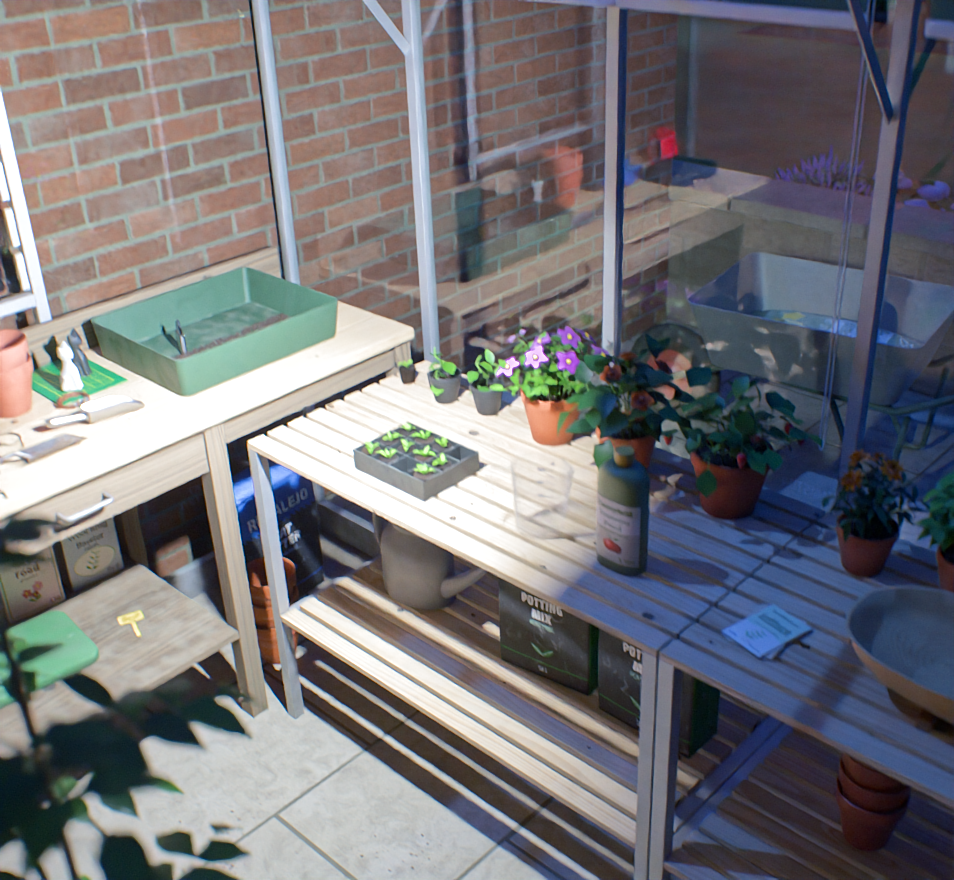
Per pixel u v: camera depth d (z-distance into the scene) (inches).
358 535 142.65
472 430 103.11
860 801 80.57
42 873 39.15
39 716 101.92
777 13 78.54
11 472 92.62
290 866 100.26
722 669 73.27
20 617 114.67
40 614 115.37
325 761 111.46
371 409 107.57
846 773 81.68
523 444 100.49
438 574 108.78
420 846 101.84
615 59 90.40
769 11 78.88
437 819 104.54
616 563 82.48
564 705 98.16
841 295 82.89
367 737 114.23
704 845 84.27
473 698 99.33
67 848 40.14
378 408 107.61
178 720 40.25
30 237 107.64
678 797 88.50
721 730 94.82
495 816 104.66
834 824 85.90
